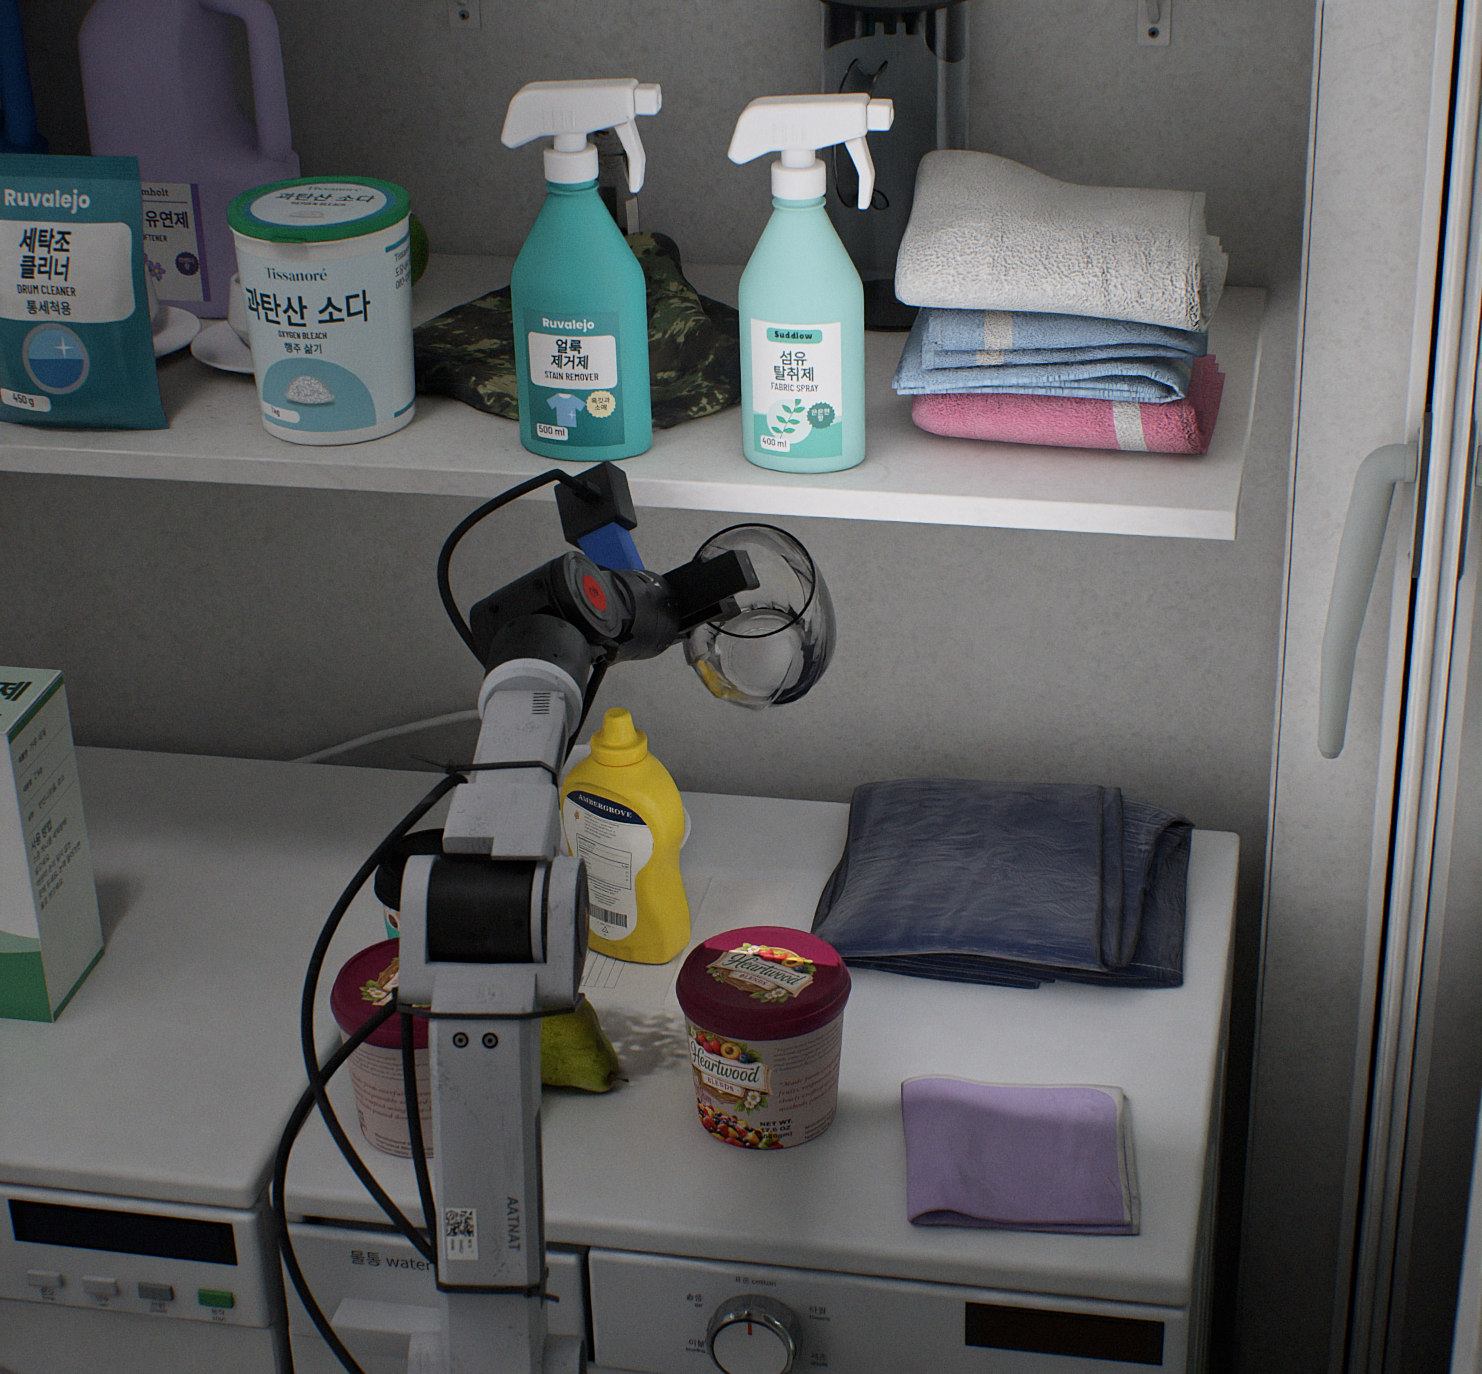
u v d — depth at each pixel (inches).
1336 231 81.30
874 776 96.21
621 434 75.21
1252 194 84.92
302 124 89.72
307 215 75.18
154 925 87.49
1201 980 83.36
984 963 83.40
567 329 73.84
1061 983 83.42
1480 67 74.22
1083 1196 73.86
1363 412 83.54
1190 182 85.12
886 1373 74.58
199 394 80.58
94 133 84.49
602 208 73.30
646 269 84.91
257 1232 76.82
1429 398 82.18
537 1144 59.98
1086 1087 78.04
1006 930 81.61
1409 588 84.21
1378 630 86.51
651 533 93.76
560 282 73.38
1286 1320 98.58
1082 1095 77.72
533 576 67.89
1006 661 93.36
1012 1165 75.16
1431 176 78.65
